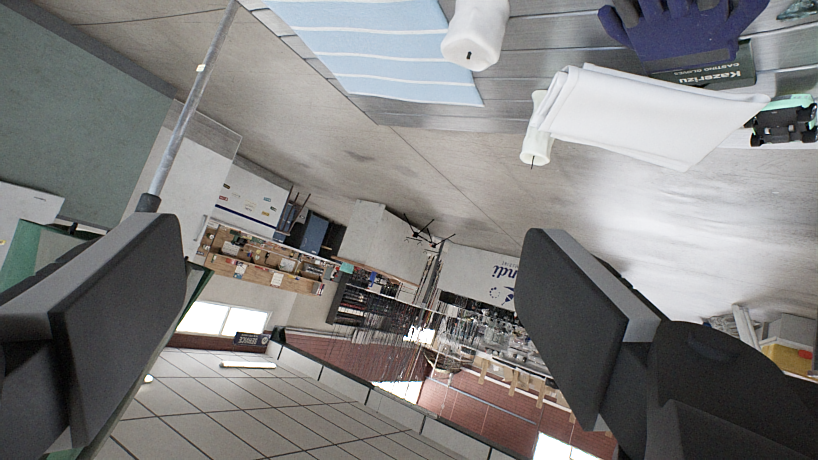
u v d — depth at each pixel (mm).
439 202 4852
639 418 61
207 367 7366
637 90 524
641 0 448
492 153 2966
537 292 92
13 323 56
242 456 4679
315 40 774
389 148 3552
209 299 8318
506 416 14512
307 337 10704
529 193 3557
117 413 924
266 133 4308
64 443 63
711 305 5713
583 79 523
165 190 4118
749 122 554
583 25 541
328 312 11176
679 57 513
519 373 13160
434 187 4295
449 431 7235
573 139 644
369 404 8084
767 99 528
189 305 1043
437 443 7241
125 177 3564
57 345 58
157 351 928
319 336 10988
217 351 8587
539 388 13033
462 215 5132
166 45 2918
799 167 2040
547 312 87
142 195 977
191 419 5183
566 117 573
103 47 3298
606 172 2691
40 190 3155
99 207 3451
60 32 3115
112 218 3539
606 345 67
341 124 3354
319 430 6139
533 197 3627
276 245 8628
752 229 2861
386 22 657
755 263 3515
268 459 4795
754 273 3784
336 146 3978
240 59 2763
